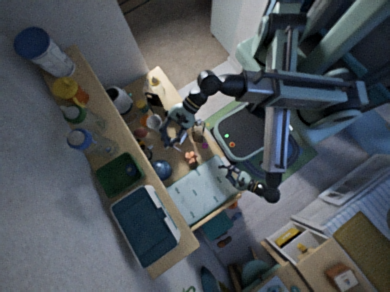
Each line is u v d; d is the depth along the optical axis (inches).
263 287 44.23
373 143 63.15
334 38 21.98
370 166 62.87
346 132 71.30
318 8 25.96
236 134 61.84
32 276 9.43
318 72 27.30
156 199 18.67
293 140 71.15
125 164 21.37
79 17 24.83
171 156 36.69
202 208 32.76
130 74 39.79
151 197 17.77
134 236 16.85
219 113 74.57
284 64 24.26
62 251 11.80
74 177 17.61
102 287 12.90
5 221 9.84
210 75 17.46
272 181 26.09
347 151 69.76
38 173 13.90
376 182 53.18
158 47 82.46
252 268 52.68
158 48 82.35
